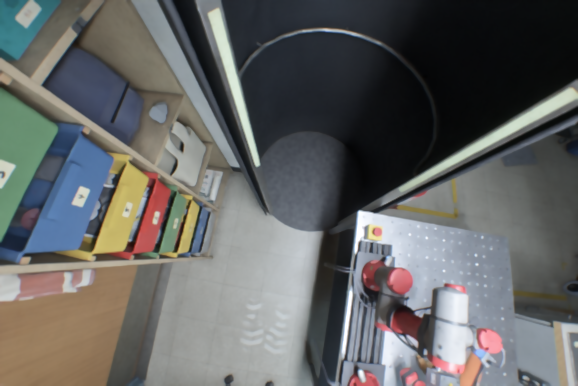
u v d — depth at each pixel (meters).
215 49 0.268
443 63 0.759
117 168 0.653
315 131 1.841
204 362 1.299
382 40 0.907
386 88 1.099
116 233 0.571
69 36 0.352
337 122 1.633
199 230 1.157
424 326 0.434
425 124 0.924
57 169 0.488
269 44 0.837
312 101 1.452
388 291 0.622
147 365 1.260
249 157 0.615
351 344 0.737
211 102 0.381
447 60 0.739
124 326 1.109
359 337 0.747
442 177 0.606
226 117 0.495
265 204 1.290
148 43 0.569
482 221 1.735
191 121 0.991
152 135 0.738
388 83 1.067
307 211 1.646
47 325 0.681
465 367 0.758
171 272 1.449
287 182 1.701
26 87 0.309
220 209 1.607
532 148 2.031
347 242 1.375
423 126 0.940
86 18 0.374
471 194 1.803
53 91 0.476
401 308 0.567
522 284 1.595
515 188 1.863
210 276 1.465
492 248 0.922
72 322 0.784
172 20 0.227
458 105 0.716
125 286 1.095
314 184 1.712
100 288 0.921
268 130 1.539
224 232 1.561
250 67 0.907
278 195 1.665
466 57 0.664
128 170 0.580
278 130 1.662
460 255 0.902
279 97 1.298
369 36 0.919
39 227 0.363
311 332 1.406
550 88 0.373
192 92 0.817
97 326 0.917
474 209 1.762
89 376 0.883
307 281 1.505
